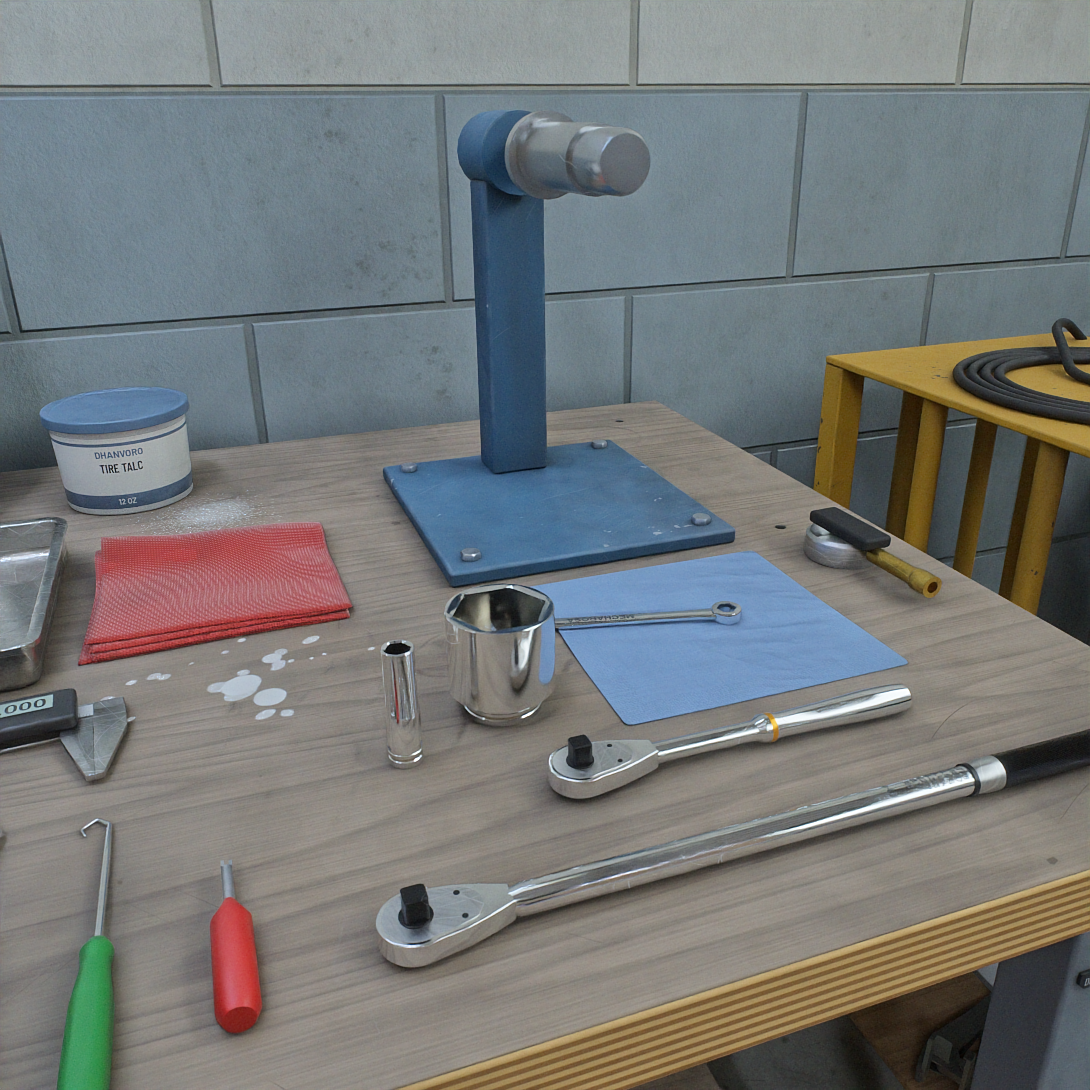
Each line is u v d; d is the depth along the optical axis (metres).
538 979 0.368
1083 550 1.490
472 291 1.028
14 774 0.487
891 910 0.398
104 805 0.464
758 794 0.466
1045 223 1.243
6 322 0.894
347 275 0.980
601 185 0.577
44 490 0.863
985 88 1.144
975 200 1.196
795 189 1.110
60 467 0.805
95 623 0.618
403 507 0.802
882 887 0.409
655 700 0.540
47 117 0.847
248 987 0.348
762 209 1.105
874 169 1.134
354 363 1.014
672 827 0.445
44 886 0.416
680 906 0.401
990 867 0.419
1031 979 0.546
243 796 0.469
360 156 0.943
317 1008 0.357
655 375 1.136
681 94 1.026
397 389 1.039
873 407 1.258
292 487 0.862
